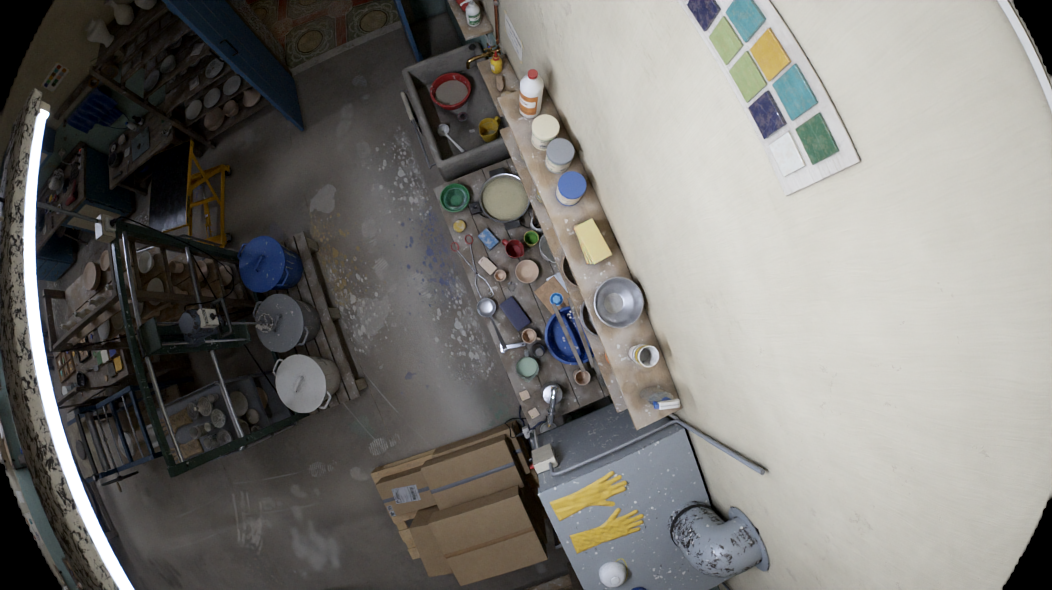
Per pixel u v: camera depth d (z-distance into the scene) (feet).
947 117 0.842
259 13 10.643
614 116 3.536
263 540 9.424
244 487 9.535
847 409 1.874
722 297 2.971
